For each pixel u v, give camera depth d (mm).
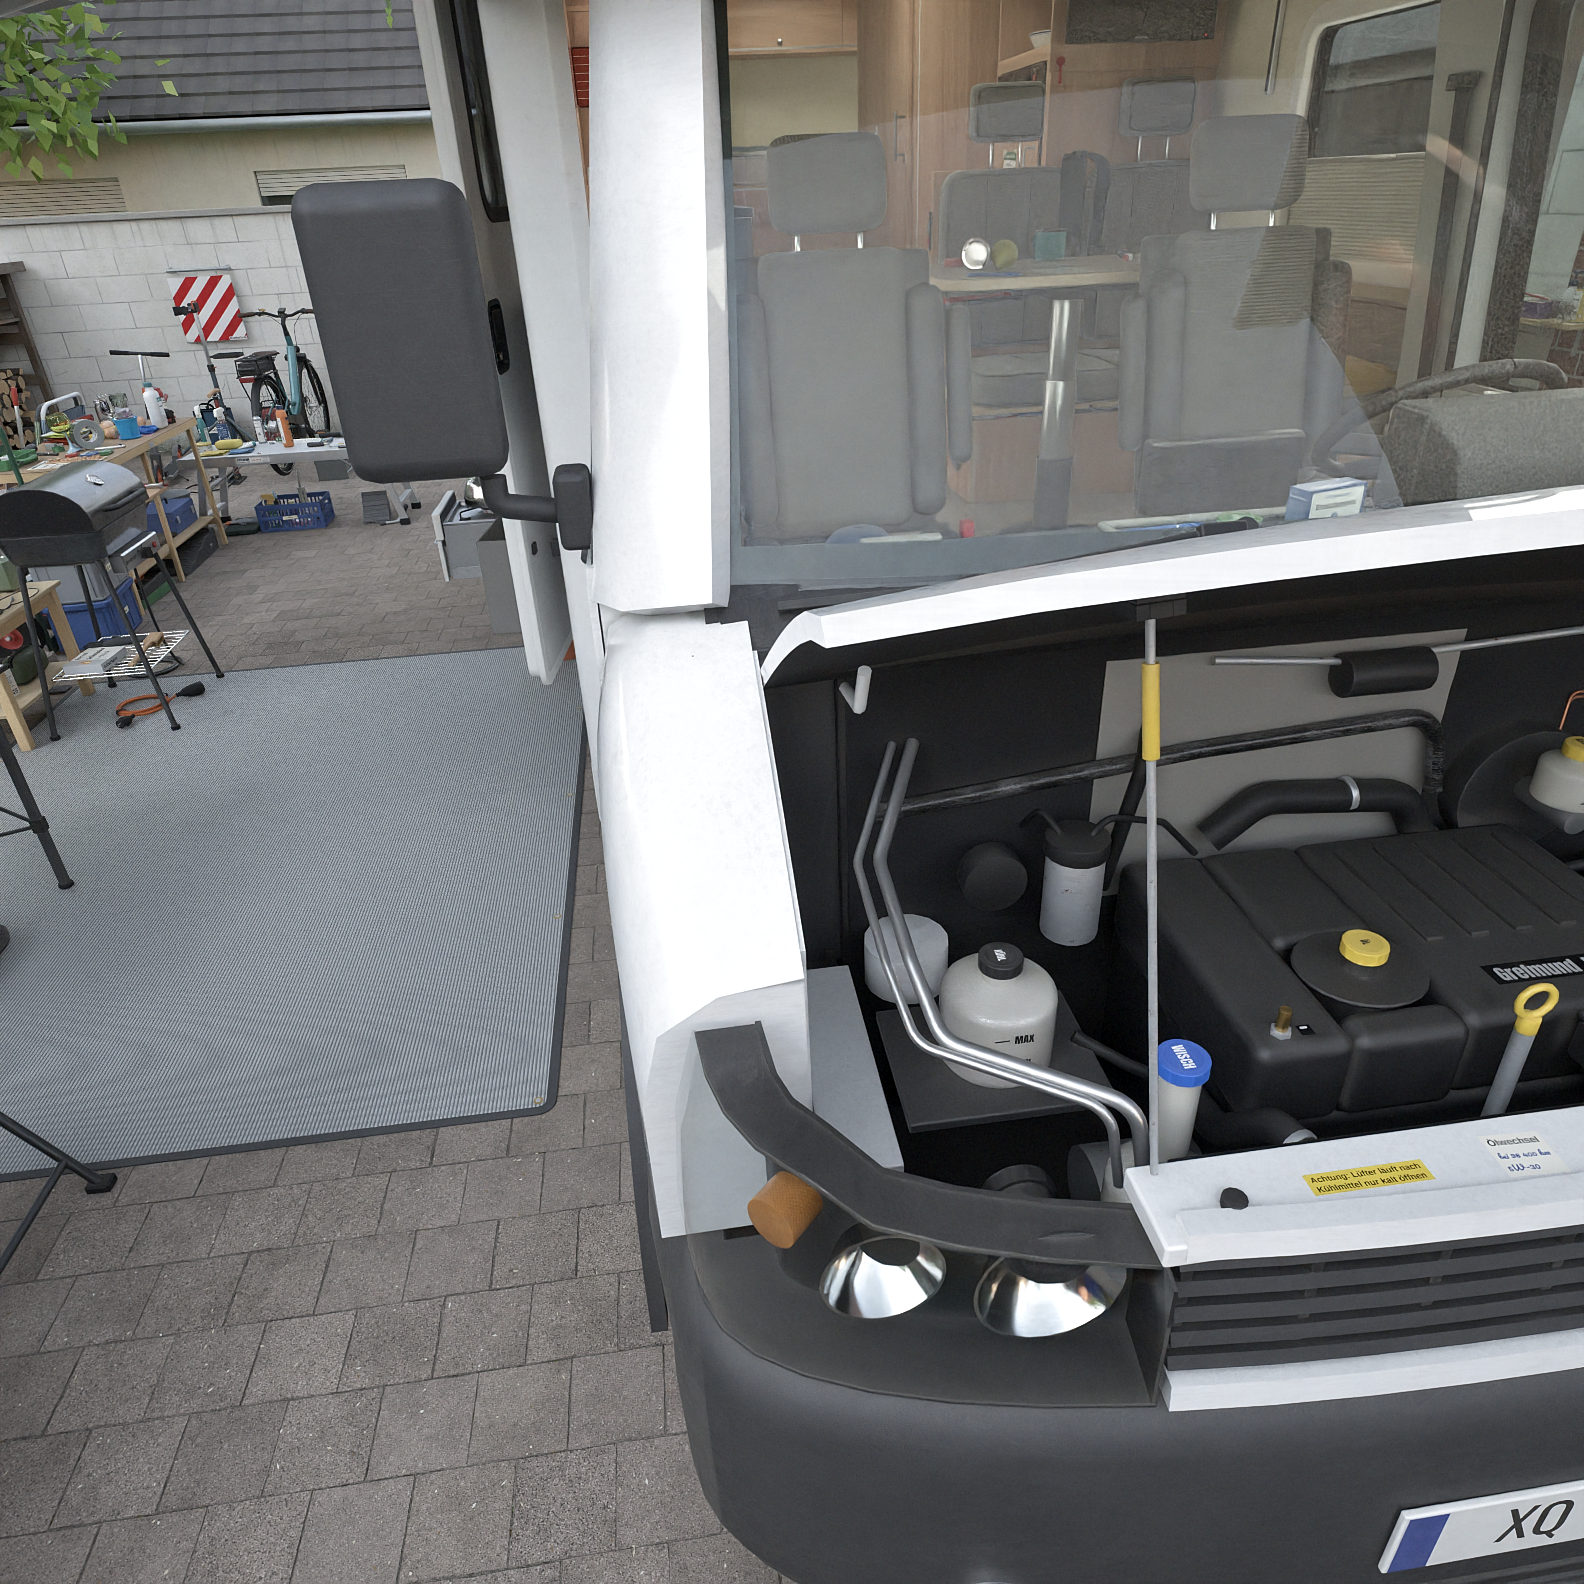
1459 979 1273
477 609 5456
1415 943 1335
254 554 6506
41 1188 2299
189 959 2980
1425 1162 1028
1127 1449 1044
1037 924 1625
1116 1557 1111
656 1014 1104
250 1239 2163
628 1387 1861
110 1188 2280
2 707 4103
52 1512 1720
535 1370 1895
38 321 8904
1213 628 1356
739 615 1399
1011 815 1516
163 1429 1831
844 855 1519
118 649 4366
